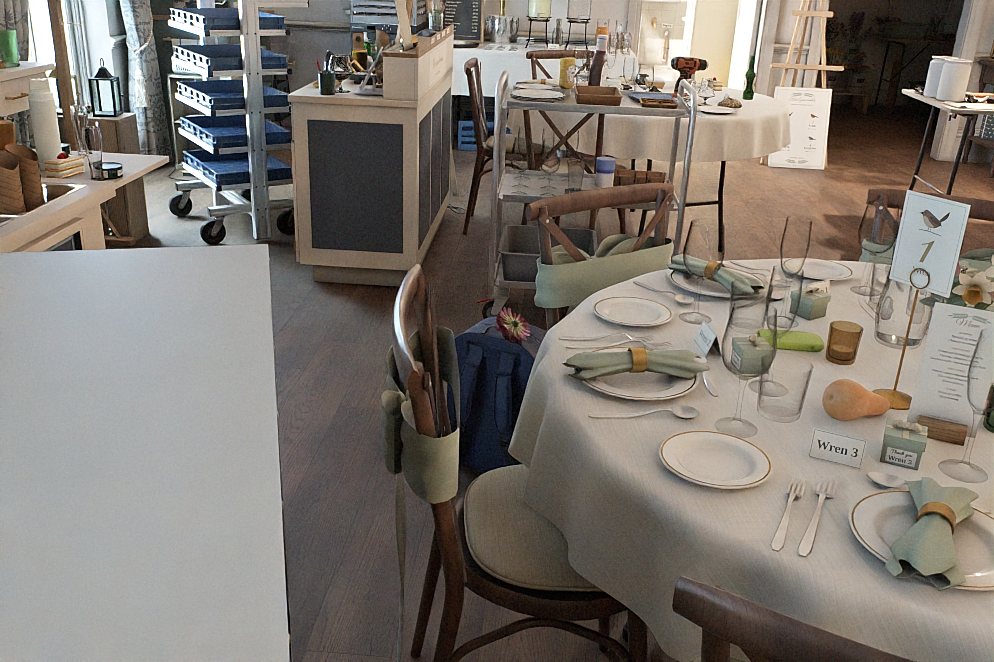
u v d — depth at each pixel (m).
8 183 2.270
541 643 2.053
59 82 4.270
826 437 1.334
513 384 2.557
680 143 4.198
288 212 4.790
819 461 1.336
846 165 7.101
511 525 1.623
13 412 0.857
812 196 6.109
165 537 0.688
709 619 0.855
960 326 1.345
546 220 2.163
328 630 2.065
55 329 1.040
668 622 1.213
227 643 0.587
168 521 0.707
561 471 1.466
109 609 0.612
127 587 0.633
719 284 2.034
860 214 5.715
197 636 0.591
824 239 5.163
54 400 0.882
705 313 1.877
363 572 2.261
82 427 0.836
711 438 1.359
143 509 0.720
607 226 5.236
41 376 0.928
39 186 2.392
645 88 5.058
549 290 2.200
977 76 7.184
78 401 0.882
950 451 1.379
